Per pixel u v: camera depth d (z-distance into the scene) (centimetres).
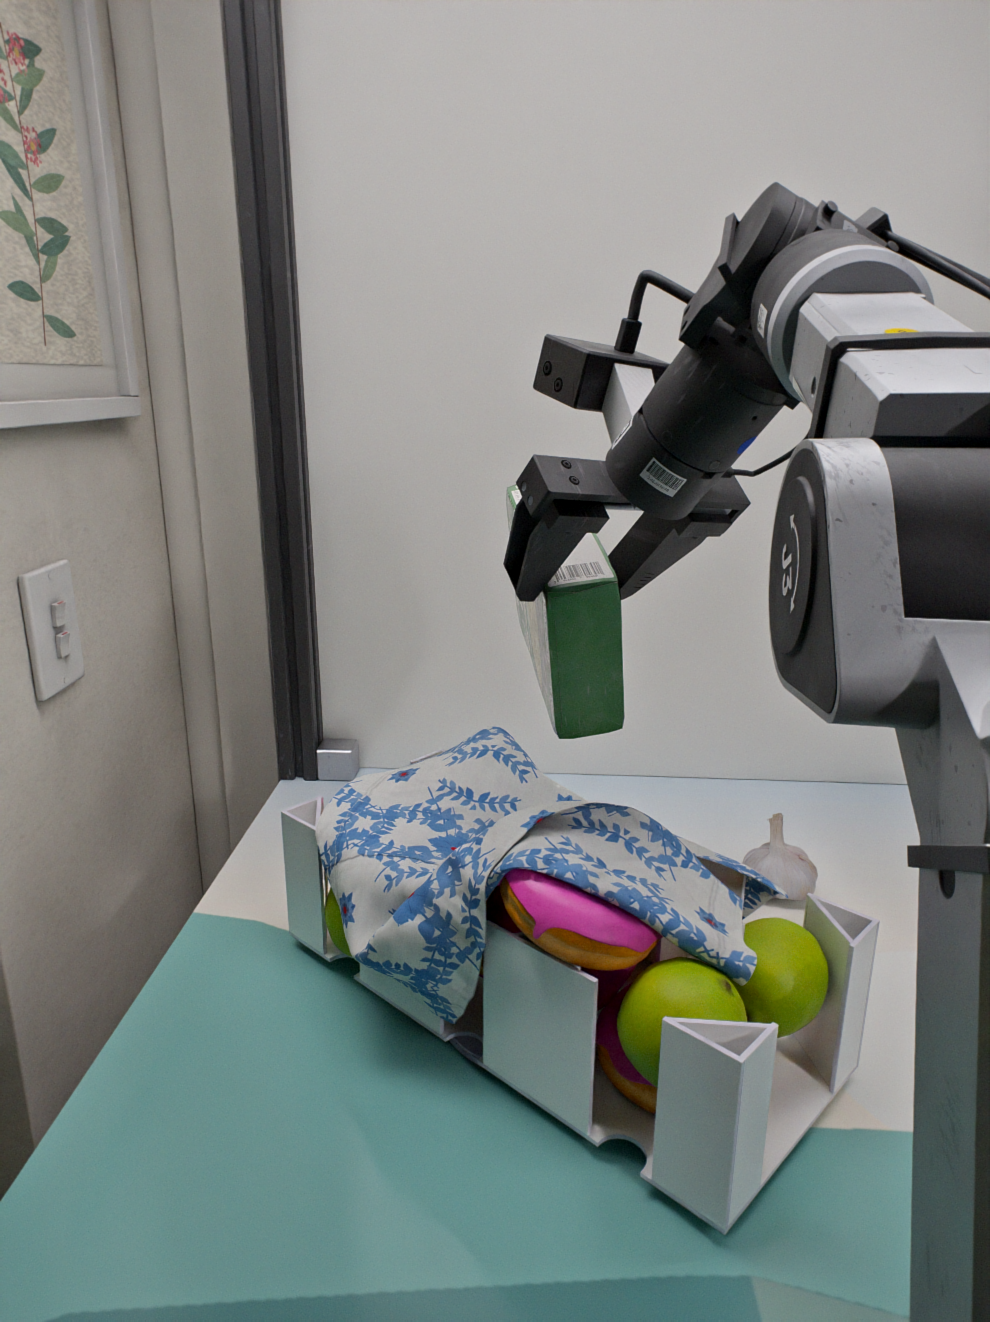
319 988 67.6
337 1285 46.0
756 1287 46.0
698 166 84.4
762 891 63.0
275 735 115.3
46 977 86.7
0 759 78.4
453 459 93.7
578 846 54.6
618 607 55.5
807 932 55.9
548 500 47.8
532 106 83.8
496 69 83.1
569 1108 53.8
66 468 87.7
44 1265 47.0
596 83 82.9
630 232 86.4
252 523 107.1
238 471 105.3
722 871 62.6
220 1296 45.4
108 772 97.6
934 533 20.0
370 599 98.8
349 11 82.4
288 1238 48.4
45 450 84.1
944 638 18.8
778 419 90.6
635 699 100.4
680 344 89.1
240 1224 49.2
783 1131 53.6
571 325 89.2
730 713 100.2
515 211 86.4
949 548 19.9
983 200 83.9
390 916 60.1
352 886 61.6
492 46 82.5
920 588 20.1
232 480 105.7
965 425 22.5
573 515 48.7
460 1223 49.3
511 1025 55.8
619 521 94.6
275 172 83.1
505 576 97.1
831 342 26.4
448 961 56.2
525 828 54.5
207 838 122.2
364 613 99.3
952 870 17.4
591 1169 52.6
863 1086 58.8
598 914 50.8
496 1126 55.5
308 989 67.5
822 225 38.8
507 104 83.8
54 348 83.1
